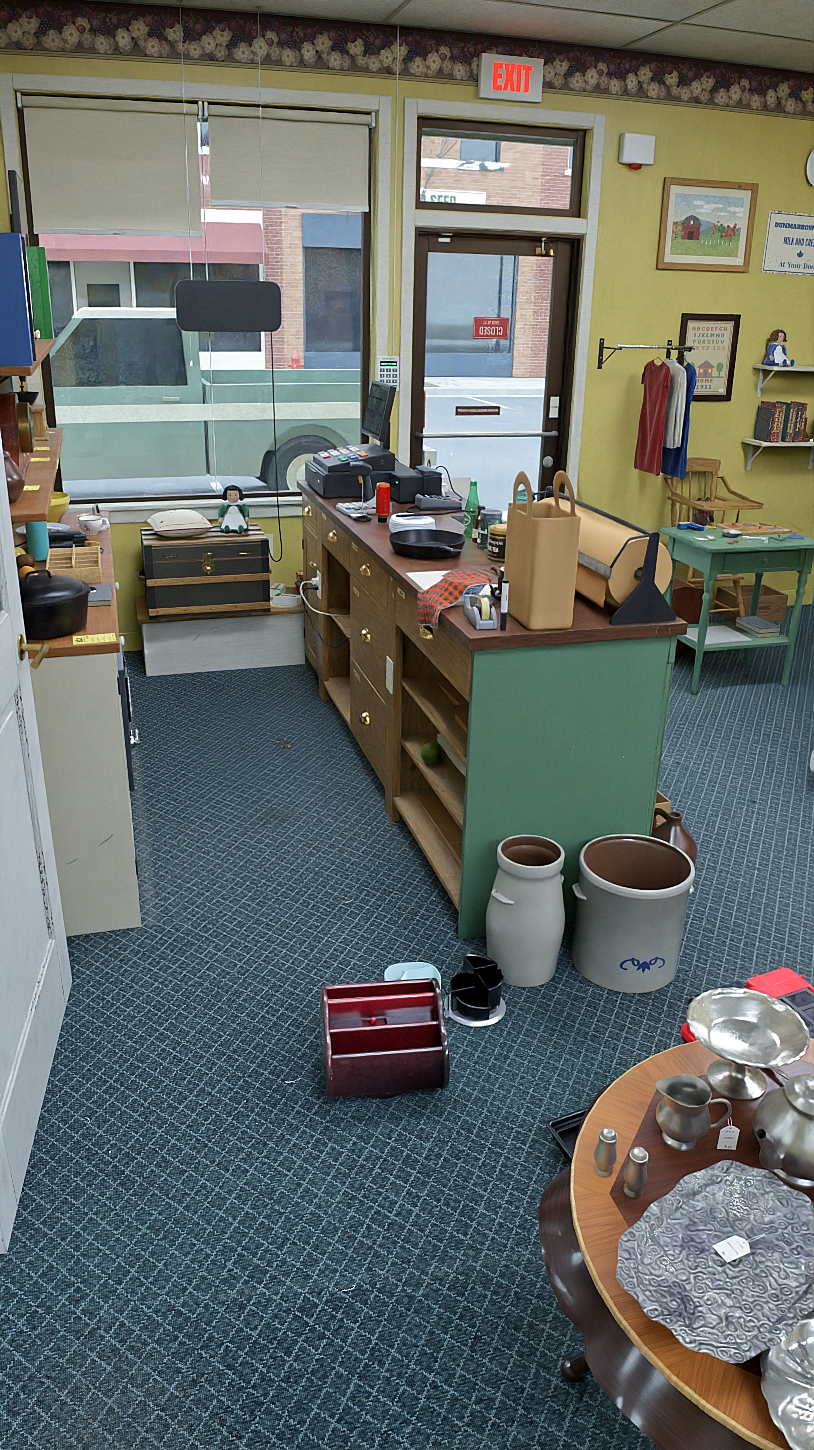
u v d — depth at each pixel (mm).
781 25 4317
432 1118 2326
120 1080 2413
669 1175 1437
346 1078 2332
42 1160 2177
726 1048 1580
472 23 4494
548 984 2797
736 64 5021
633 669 2793
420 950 2932
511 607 2756
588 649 2727
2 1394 1691
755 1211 1303
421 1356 1784
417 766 3635
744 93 5089
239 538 4780
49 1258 1949
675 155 5118
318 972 2826
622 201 5135
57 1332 1805
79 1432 1637
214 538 4806
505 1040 2580
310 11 4352
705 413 5727
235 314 4731
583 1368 1719
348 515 3996
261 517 5244
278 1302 1879
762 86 5100
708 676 5137
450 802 3106
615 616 2717
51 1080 2405
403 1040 2385
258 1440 1637
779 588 6333
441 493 4259
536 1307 1880
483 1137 2275
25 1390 1700
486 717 2718
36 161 4387
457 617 2754
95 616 2864
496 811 2845
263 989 2750
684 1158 1467
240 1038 2565
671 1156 1470
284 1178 2154
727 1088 1590
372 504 4098
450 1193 2127
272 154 4644
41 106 4292
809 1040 1544
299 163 4691
